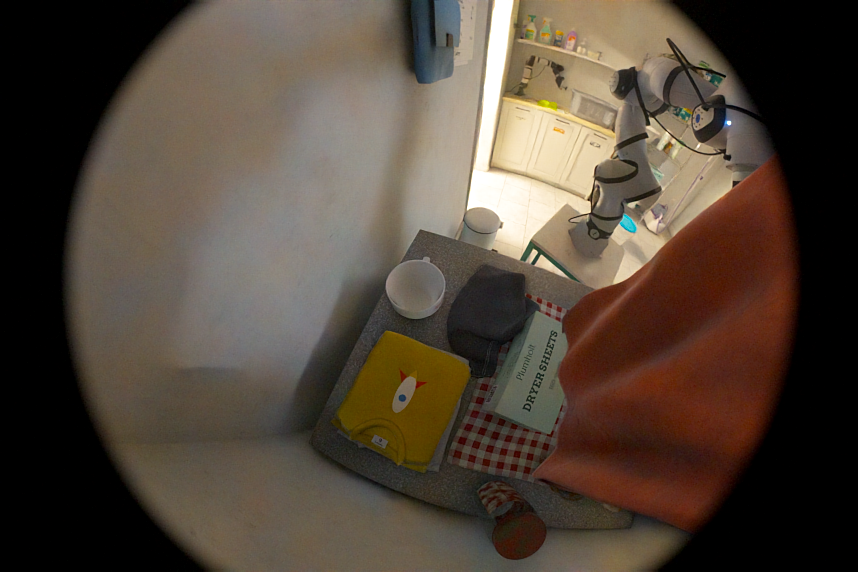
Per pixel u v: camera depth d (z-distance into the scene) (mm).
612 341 196
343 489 254
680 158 1351
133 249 80
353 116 282
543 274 551
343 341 524
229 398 206
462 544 188
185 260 132
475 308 481
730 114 97
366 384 354
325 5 121
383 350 383
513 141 2003
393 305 430
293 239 278
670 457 74
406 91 373
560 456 203
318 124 230
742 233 60
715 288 87
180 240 122
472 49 575
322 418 371
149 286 99
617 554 132
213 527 66
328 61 182
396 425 322
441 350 425
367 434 313
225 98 107
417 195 680
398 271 473
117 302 71
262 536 90
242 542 71
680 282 117
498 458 332
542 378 321
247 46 93
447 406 334
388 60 273
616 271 709
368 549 137
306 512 158
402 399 344
